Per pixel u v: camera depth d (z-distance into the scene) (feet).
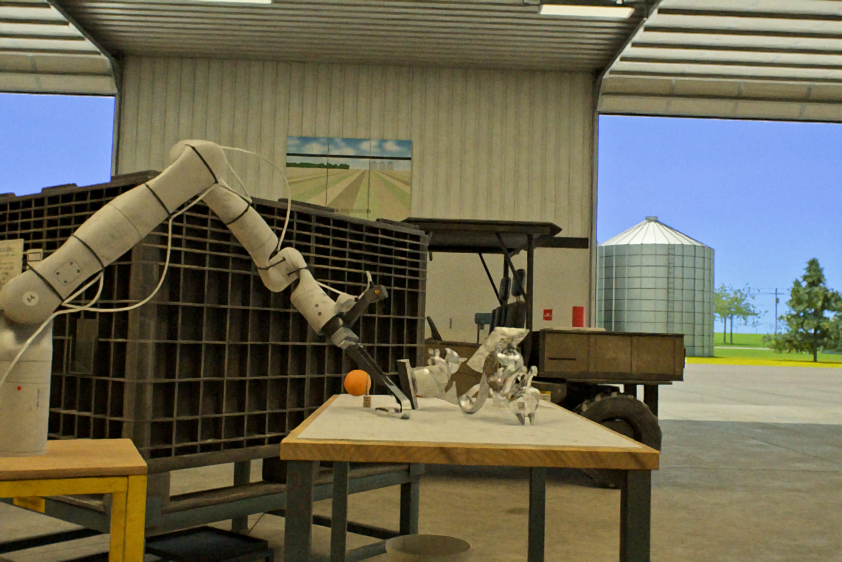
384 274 10.937
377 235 10.830
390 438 4.363
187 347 8.548
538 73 45.598
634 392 21.821
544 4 35.372
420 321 11.575
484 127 45.338
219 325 8.869
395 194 44.841
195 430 8.507
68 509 8.461
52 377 8.850
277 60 45.297
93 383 8.335
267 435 9.229
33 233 9.284
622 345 18.731
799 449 26.546
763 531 14.660
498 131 45.342
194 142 5.382
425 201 44.995
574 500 16.964
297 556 4.207
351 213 44.719
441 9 37.787
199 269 8.579
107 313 8.445
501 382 5.398
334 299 10.362
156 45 43.979
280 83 45.221
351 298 5.870
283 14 39.100
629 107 45.120
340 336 5.765
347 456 4.212
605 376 18.664
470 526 14.352
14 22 38.228
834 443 28.514
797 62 40.785
